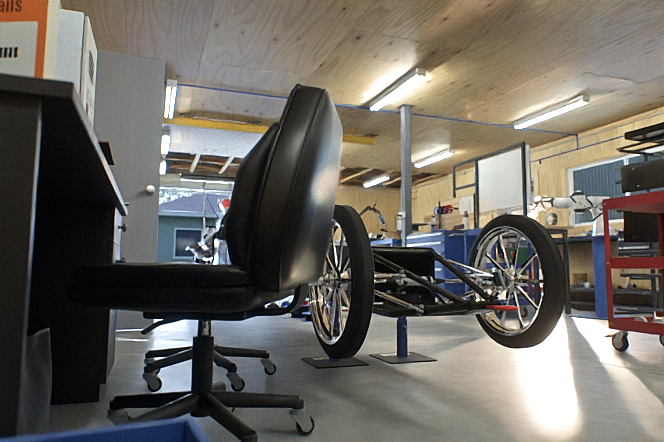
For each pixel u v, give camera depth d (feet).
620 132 23.173
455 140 26.941
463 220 18.189
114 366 7.352
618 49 15.779
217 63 17.071
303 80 18.550
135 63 12.150
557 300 5.952
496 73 17.765
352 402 5.447
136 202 11.857
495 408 5.249
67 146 2.968
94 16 13.942
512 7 13.311
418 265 7.924
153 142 12.120
